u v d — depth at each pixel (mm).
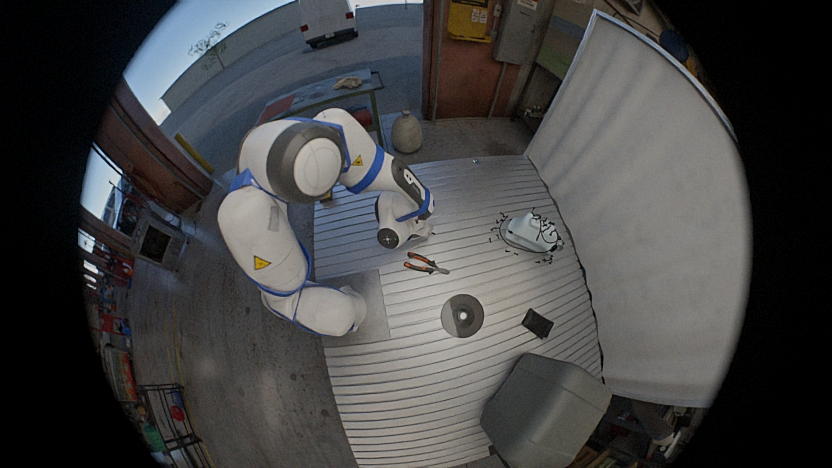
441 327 710
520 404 408
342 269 781
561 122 683
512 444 294
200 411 779
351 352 661
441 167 973
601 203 601
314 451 913
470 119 2250
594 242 672
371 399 592
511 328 691
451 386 613
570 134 649
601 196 588
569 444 233
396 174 382
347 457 924
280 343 1286
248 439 821
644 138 291
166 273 1421
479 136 2116
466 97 1960
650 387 241
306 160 168
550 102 1940
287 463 792
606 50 242
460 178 948
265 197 202
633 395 305
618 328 518
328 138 184
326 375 1217
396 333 692
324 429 1025
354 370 634
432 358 656
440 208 897
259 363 1195
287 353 1259
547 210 888
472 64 1522
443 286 757
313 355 1271
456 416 563
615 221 537
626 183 444
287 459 816
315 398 1133
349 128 262
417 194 469
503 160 1016
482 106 2114
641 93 216
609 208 563
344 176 327
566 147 707
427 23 1082
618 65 236
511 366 631
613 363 511
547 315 700
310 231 1657
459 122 2215
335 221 873
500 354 653
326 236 834
